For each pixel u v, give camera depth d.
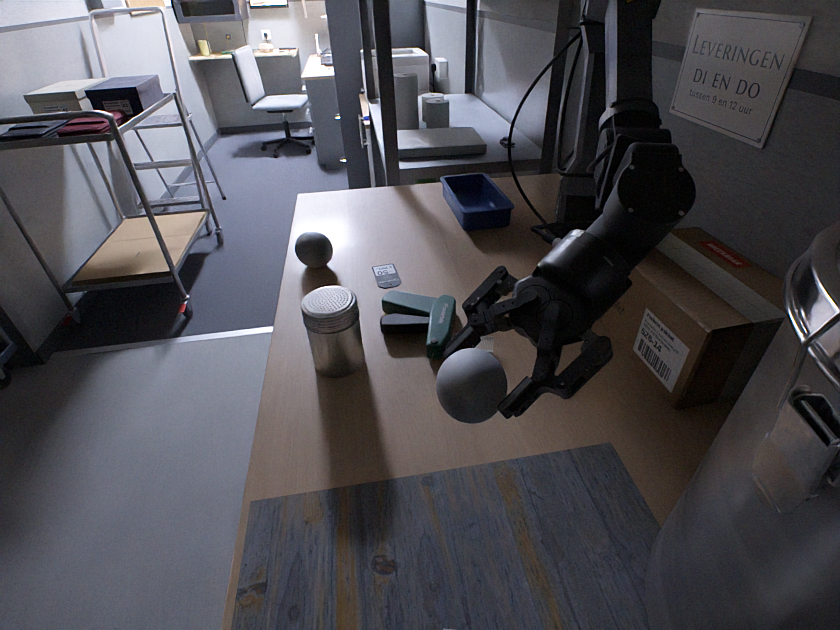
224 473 1.486
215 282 2.450
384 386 0.558
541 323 0.395
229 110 4.821
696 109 0.685
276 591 0.368
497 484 0.444
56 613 1.146
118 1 2.796
